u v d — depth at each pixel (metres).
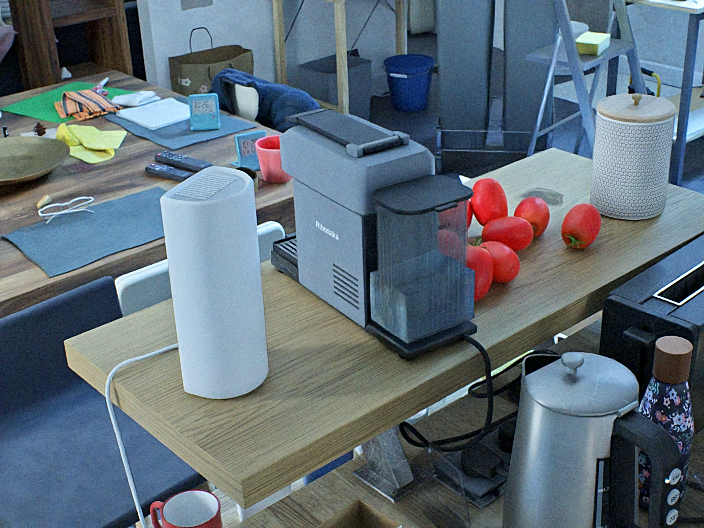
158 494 1.589
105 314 1.871
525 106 4.484
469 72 4.452
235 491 1.087
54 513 1.554
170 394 1.213
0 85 4.899
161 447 1.693
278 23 5.070
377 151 1.267
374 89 5.743
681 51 5.654
